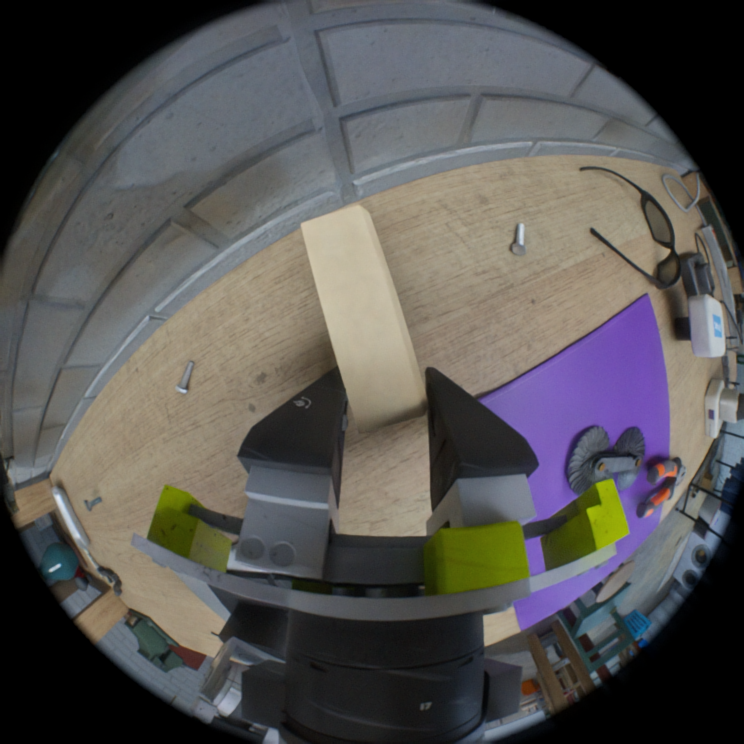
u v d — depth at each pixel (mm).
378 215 179
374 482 192
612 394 172
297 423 77
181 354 196
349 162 158
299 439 70
